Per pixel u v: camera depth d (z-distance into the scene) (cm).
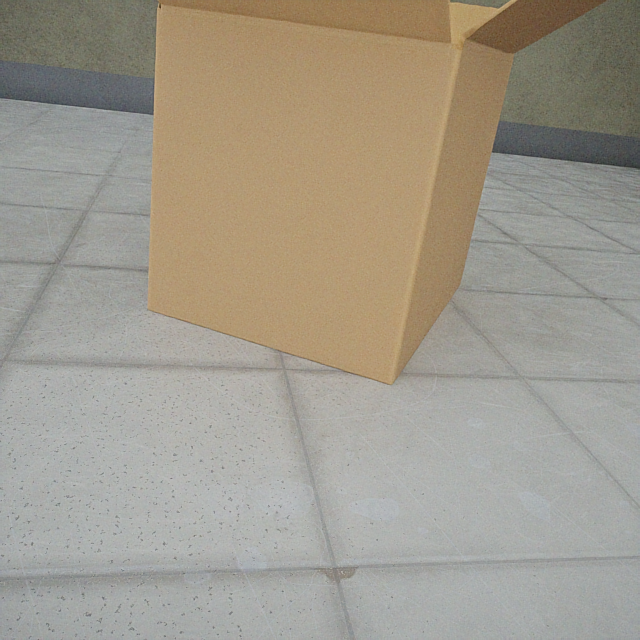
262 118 46.5
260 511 34.7
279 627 28.1
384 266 46.5
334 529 34.1
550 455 43.4
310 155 46.0
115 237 73.1
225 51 45.9
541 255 89.8
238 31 45.1
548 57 177.0
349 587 30.6
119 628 27.0
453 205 53.5
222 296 52.7
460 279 72.1
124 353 48.7
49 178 93.4
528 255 88.9
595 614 31.1
